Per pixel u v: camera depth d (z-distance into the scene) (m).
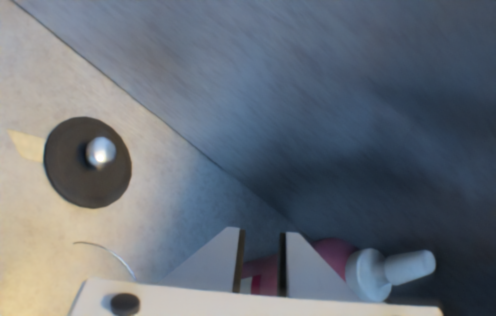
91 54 0.394
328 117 0.369
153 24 0.354
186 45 0.359
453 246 0.431
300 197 0.444
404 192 0.401
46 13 0.376
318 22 0.314
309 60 0.338
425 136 0.354
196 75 0.378
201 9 0.333
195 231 0.413
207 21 0.339
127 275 0.367
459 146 0.350
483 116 0.326
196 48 0.359
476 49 0.293
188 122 0.418
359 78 0.336
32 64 0.372
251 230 0.447
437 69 0.312
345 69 0.334
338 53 0.327
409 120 0.348
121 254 0.370
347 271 0.308
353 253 0.317
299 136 0.392
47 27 0.386
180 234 0.404
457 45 0.295
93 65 0.403
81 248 0.353
